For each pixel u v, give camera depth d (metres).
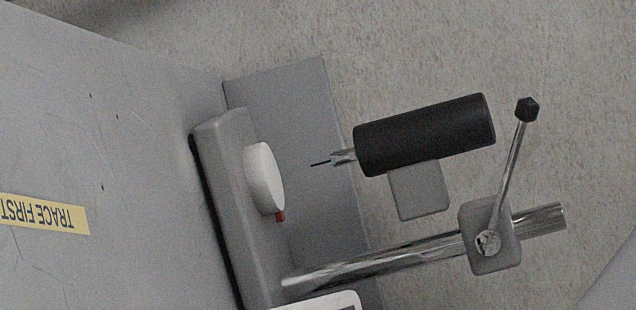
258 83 1.493
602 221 1.449
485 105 1.324
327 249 1.474
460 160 1.476
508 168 1.304
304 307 0.973
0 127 0.900
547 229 1.336
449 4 1.483
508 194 1.466
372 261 1.361
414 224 1.482
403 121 1.336
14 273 0.862
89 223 1.011
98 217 1.033
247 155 1.356
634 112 1.447
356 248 1.469
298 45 1.509
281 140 1.487
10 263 0.860
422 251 1.352
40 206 0.928
